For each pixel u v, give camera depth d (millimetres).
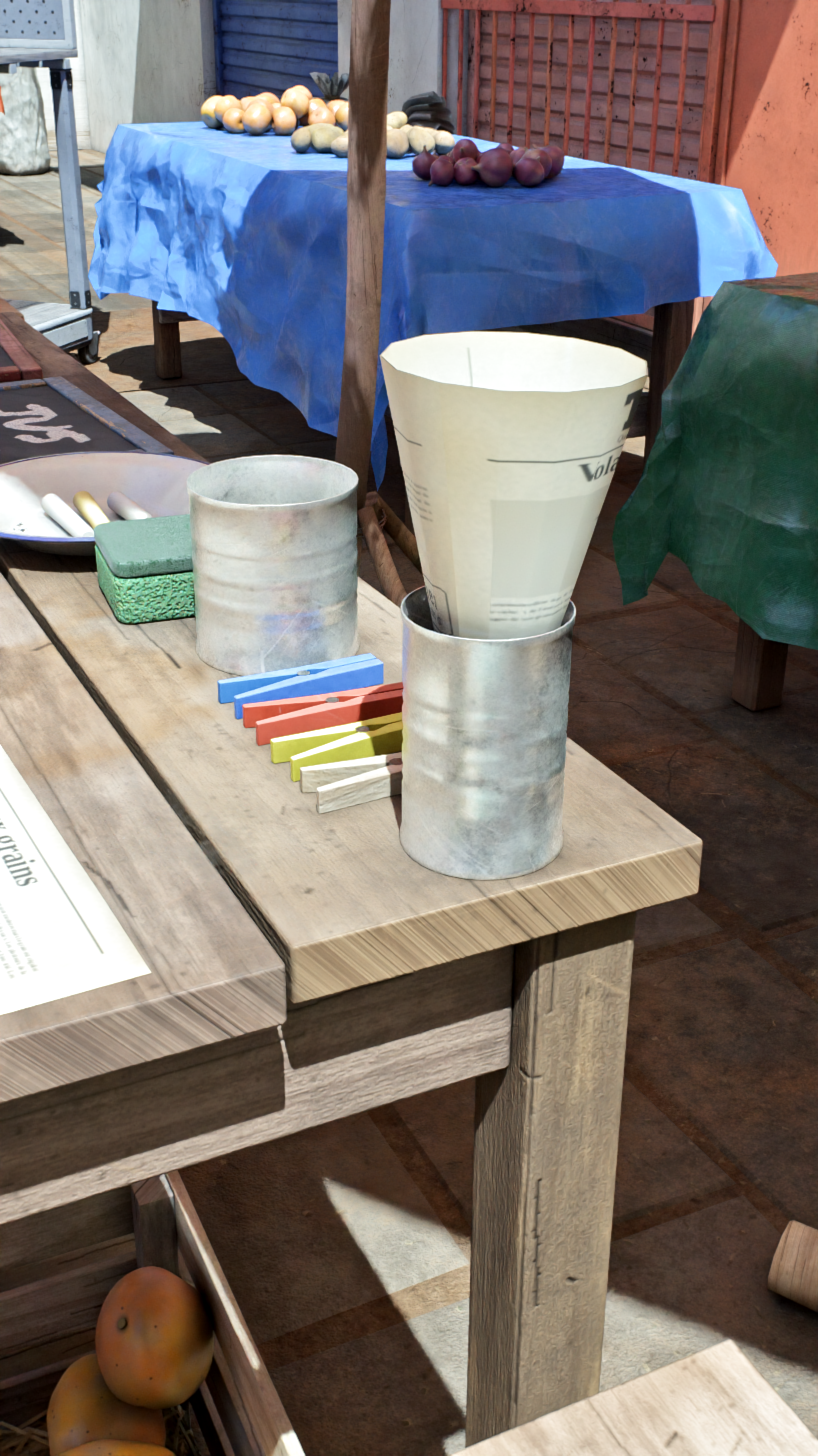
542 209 2857
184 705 674
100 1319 1050
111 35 9167
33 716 663
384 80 1809
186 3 7962
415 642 522
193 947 507
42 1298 1157
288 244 3214
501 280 2824
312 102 4003
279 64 7268
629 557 2435
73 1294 1168
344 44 6415
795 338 2090
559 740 539
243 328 3515
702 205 2990
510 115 5405
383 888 540
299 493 739
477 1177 661
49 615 767
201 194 3639
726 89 4380
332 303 3069
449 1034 587
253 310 3437
